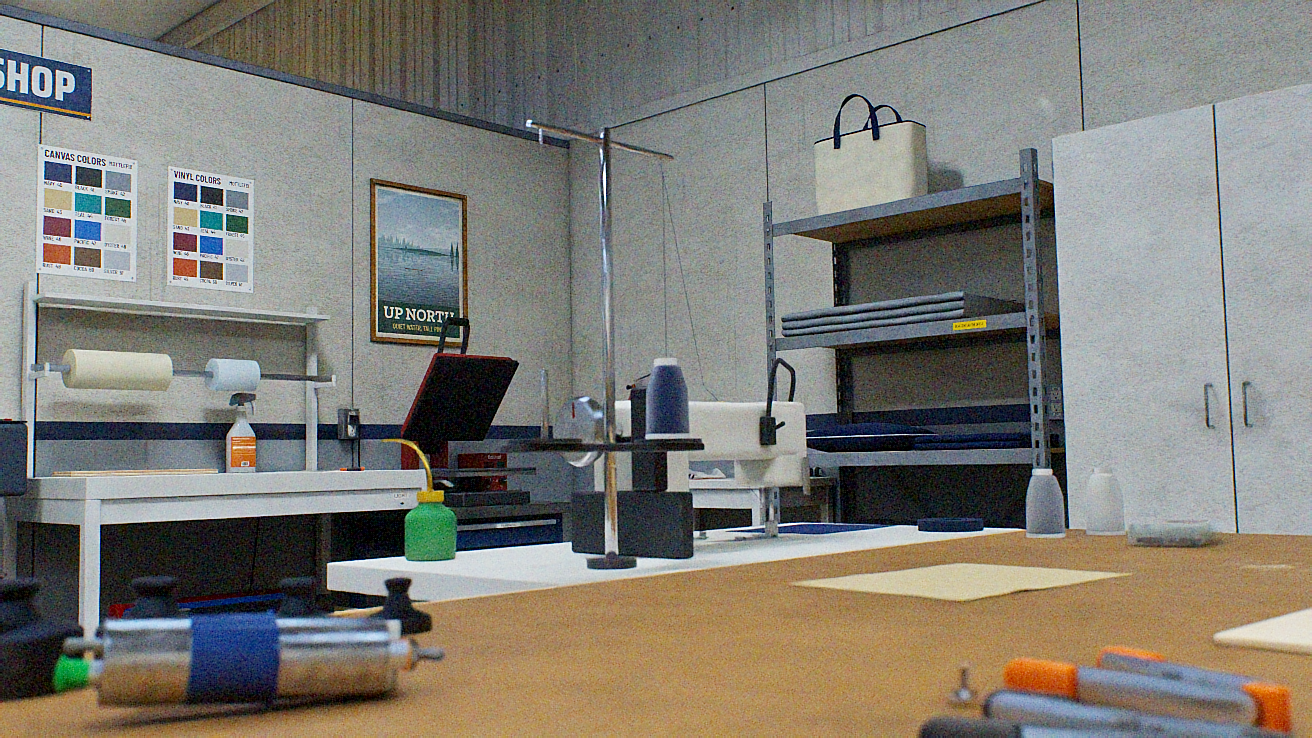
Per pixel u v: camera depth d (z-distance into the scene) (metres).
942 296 3.686
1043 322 3.468
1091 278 3.344
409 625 1.039
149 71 4.149
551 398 5.400
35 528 3.784
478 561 1.795
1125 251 3.281
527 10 5.852
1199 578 1.362
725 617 1.108
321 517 4.454
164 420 4.107
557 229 5.495
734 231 4.859
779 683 0.780
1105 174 3.328
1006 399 4.002
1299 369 2.966
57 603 3.817
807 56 4.622
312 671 0.719
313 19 7.228
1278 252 3.010
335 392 4.598
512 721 0.681
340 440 4.600
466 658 0.904
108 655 0.670
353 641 0.734
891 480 4.299
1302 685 0.739
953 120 4.183
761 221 4.764
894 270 4.325
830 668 0.831
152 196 4.128
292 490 3.672
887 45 4.372
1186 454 3.146
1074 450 3.358
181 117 4.222
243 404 4.214
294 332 4.488
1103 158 3.334
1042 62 3.960
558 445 1.562
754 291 4.774
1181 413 3.160
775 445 2.130
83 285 3.940
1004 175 4.039
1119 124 3.306
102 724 0.695
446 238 5.029
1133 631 0.974
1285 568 1.456
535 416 5.324
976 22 4.136
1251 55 3.507
